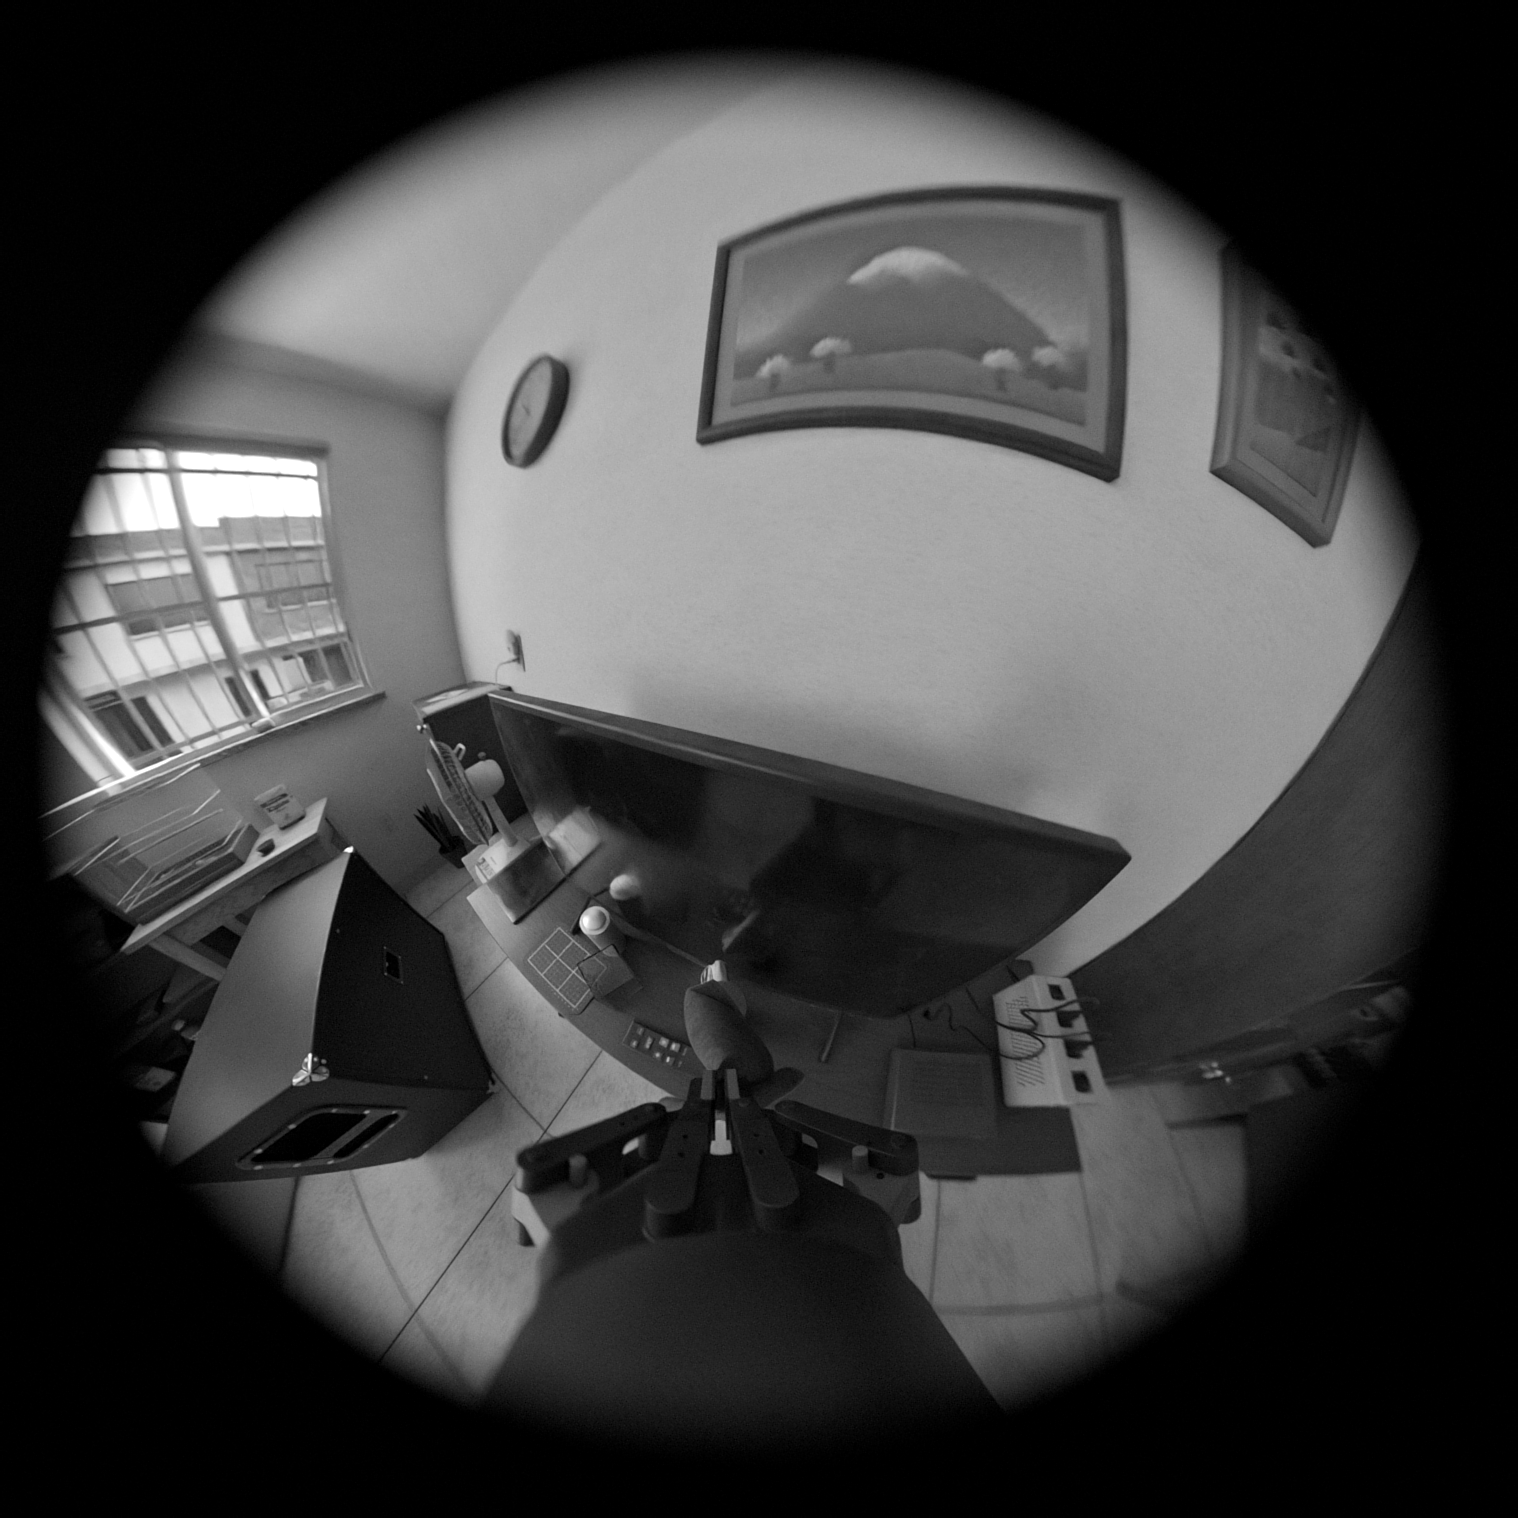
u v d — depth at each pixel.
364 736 0.483
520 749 0.288
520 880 0.481
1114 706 0.166
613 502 0.312
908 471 0.175
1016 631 0.208
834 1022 0.294
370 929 0.247
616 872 0.310
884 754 0.354
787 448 0.206
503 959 0.633
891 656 0.295
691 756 0.166
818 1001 0.301
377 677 0.496
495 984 0.539
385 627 0.473
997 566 0.186
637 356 0.150
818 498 0.232
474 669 0.814
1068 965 0.332
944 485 0.167
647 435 0.235
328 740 0.341
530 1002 0.538
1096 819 0.223
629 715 0.509
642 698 0.477
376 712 0.520
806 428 0.183
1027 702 0.234
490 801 0.550
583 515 0.339
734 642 0.367
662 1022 0.303
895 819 0.131
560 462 0.289
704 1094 0.063
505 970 0.600
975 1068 0.174
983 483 0.145
